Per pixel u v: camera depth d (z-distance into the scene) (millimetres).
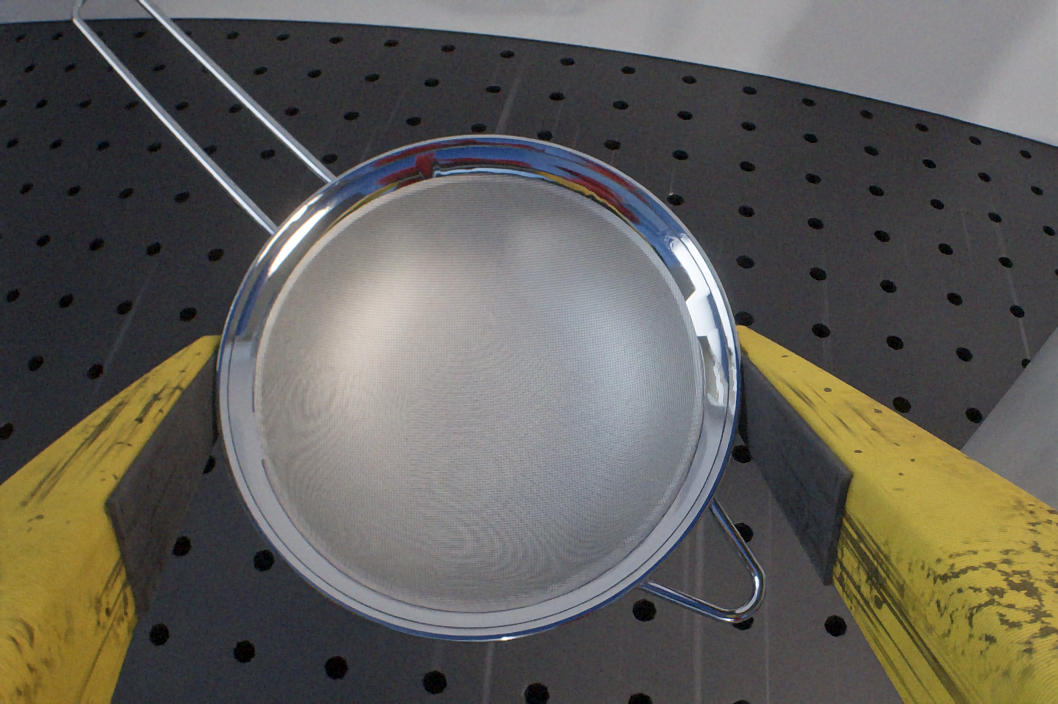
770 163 325
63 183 232
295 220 118
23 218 220
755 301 285
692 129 324
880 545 94
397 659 195
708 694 214
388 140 281
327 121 279
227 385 109
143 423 86
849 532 101
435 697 193
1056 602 77
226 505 200
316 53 297
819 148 337
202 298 228
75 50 265
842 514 103
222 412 107
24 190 228
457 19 317
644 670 212
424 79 303
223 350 109
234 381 110
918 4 325
